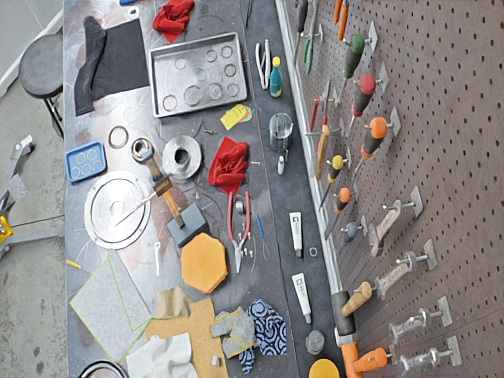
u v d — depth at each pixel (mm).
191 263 1880
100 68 2254
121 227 1988
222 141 2101
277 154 2071
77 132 2156
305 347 1811
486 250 562
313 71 1501
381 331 1109
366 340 1280
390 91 824
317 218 1954
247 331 1773
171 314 1861
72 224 2017
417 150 739
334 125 1303
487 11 487
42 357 2699
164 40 2290
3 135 3175
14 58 3229
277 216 1981
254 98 2167
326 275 1886
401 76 763
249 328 1772
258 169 2051
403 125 784
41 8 3205
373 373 1249
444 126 633
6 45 3114
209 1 2349
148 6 2360
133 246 1972
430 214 722
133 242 1977
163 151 2065
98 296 1911
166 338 1825
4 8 2951
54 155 3105
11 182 2759
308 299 1867
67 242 1993
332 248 1706
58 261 2875
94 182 2073
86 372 1761
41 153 3115
